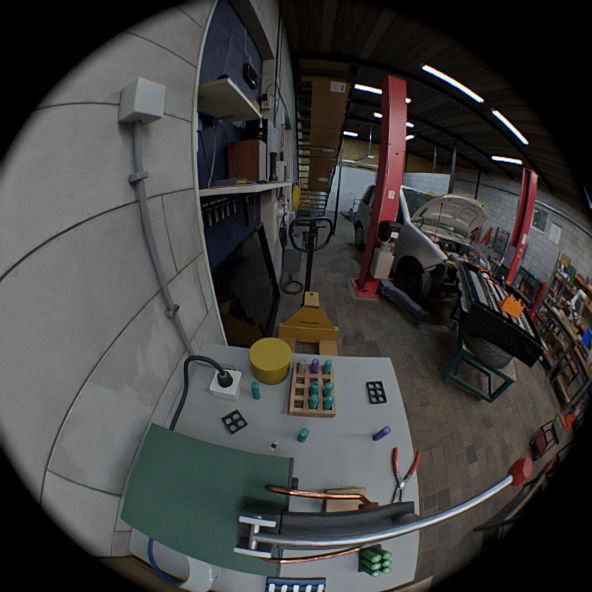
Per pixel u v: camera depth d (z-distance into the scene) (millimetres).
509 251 1734
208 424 378
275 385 482
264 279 1646
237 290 1090
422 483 659
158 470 168
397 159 1431
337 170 7143
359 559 106
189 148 350
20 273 59
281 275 2799
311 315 1528
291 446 350
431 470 715
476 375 1275
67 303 144
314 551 143
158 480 155
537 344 491
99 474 122
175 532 92
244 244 1245
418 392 1260
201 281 558
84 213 147
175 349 437
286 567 108
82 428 132
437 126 2354
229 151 704
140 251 291
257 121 760
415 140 4064
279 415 413
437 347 1648
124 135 155
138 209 260
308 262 1487
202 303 580
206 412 403
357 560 106
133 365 284
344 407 428
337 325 1947
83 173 117
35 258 81
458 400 1113
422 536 312
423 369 1443
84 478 85
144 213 260
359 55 910
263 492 171
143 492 129
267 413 416
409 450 310
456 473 616
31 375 68
